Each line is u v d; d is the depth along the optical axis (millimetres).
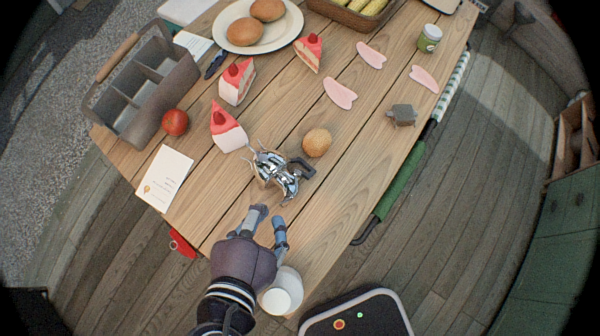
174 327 1285
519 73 1679
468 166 1482
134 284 1343
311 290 538
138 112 530
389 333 1042
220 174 601
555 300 764
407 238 1391
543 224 1202
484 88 1626
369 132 619
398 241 1389
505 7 1554
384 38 692
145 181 598
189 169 605
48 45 1927
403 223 1411
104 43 1818
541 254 1085
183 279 1356
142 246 1399
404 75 659
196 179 599
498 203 1419
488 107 1586
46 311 1099
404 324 1049
